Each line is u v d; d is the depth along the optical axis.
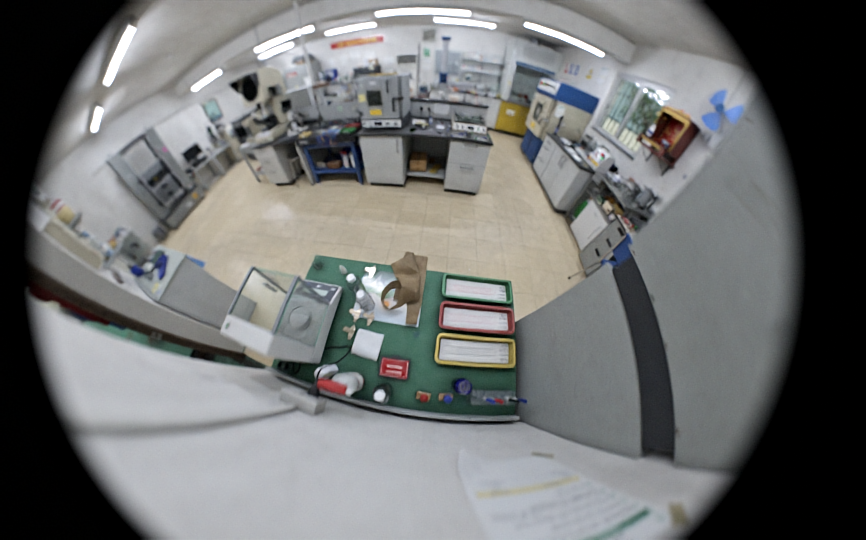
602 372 0.267
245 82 1.265
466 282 0.815
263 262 1.785
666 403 0.107
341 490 0.126
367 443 0.282
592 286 0.364
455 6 1.020
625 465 0.102
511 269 1.755
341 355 0.643
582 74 1.691
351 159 2.250
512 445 0.305
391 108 1.618
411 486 0.160
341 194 2.400
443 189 2.444
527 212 2.240
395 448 0.282
